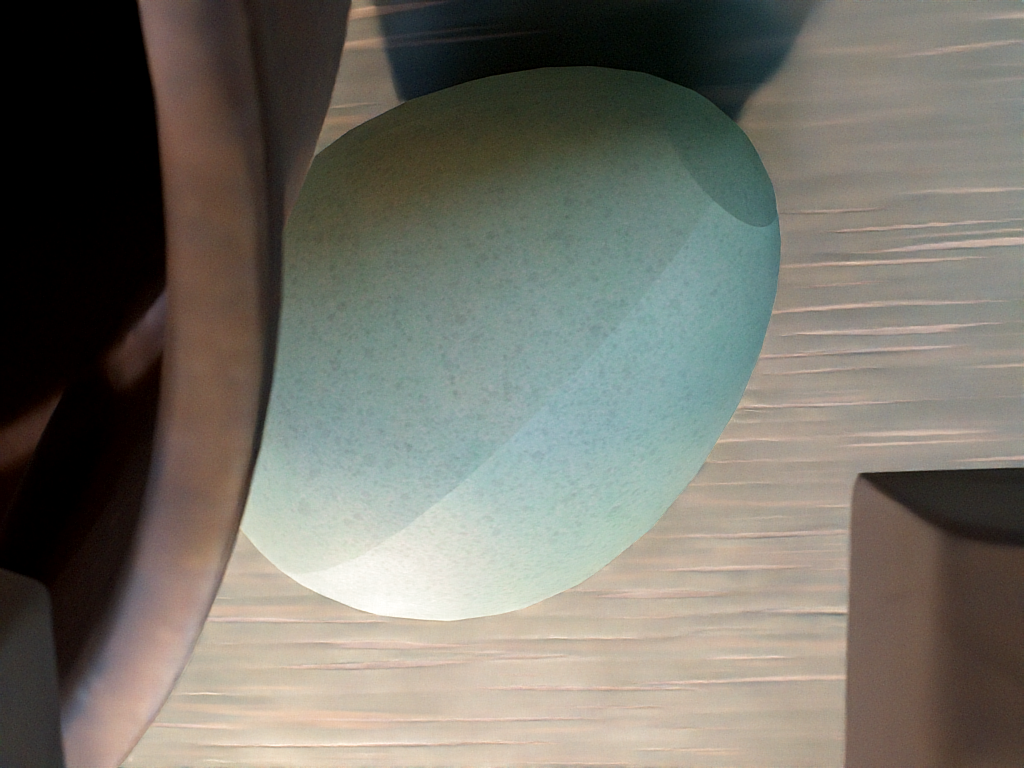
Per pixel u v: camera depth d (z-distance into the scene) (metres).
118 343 0.171
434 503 0.256
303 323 0.257
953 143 0.281
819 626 0.334
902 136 0.282
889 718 0.112
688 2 0.278
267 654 0.368
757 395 0.312
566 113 0.255
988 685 0.096
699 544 0.330
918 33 0.273
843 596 0.329
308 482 0.260
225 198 0.109
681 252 0.251
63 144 0.218
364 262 0.254
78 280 0.191
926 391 0.304
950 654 0.098
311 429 0.257
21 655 0.084
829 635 0.335
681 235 0.251
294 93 0.132
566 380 0.250
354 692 0.368
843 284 0.297
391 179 0.257
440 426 0.252
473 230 0.250
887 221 0.290
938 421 0.306
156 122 0.208
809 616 0.333
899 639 0.109
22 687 0.084
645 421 0.256
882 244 0.292
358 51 0.295
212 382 0.116
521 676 0.356
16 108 0.228
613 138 0.252
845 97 0.281
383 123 0.267
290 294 0.259
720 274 0.254
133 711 0.133
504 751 0.367
